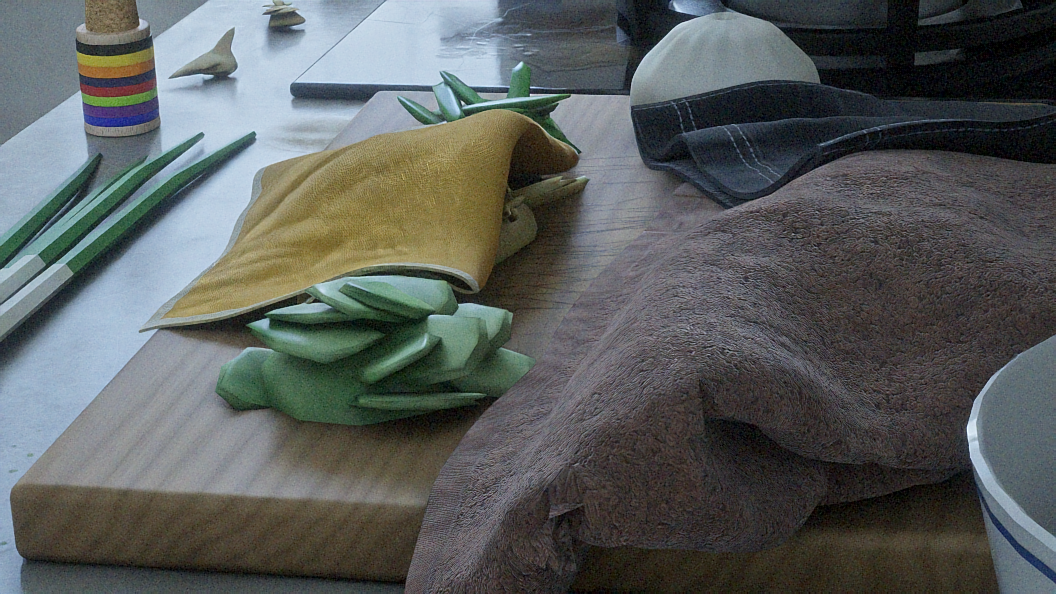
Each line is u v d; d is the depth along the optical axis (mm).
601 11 1104
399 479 578
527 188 738
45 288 758
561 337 642
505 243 729
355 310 612
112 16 941
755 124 770
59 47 2455
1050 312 554
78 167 915
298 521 568
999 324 556
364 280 641
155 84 960
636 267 690
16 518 584
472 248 679
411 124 878
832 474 550
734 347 519
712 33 820
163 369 652
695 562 552
